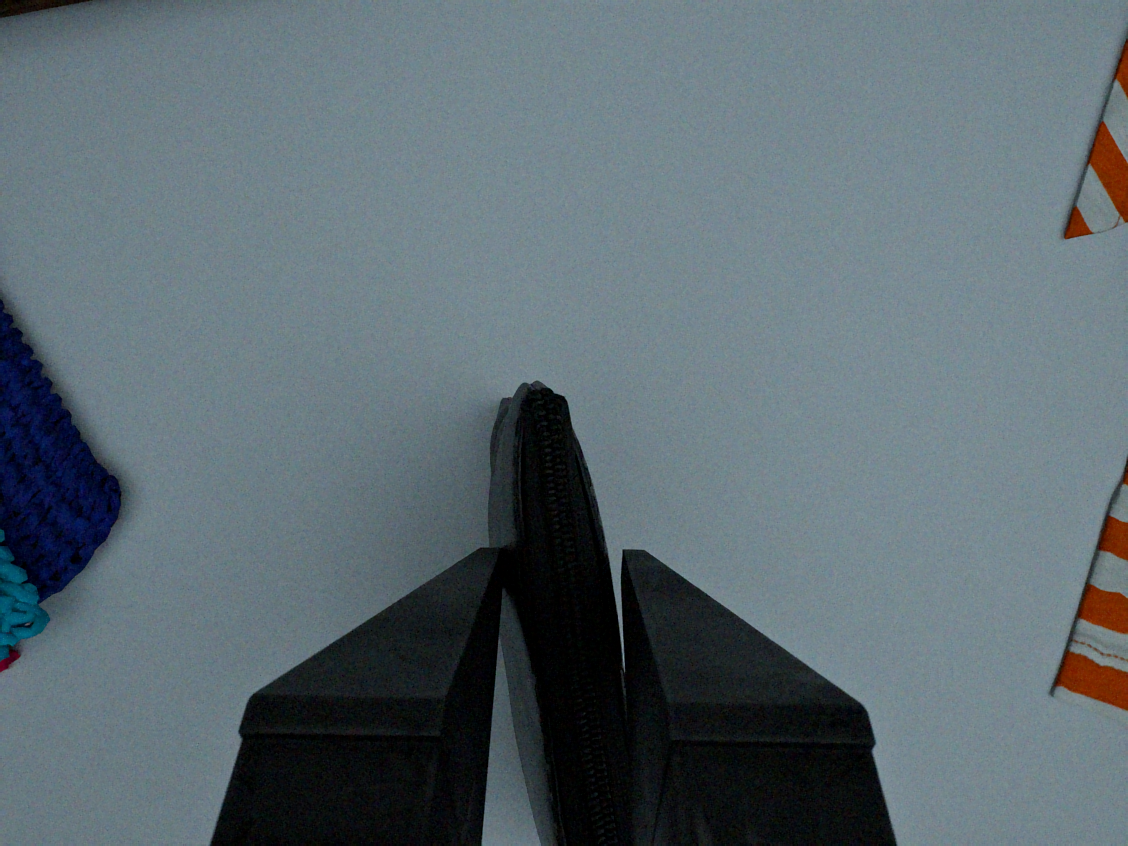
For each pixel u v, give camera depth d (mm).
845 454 291
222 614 265
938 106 295
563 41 278
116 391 261
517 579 180
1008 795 299
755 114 286
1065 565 302
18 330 253
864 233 291
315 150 268
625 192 281
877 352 292
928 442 295
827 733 103
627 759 181
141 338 262
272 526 267
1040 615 300
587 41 279
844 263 291
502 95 275
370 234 270
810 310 289
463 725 126
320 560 269
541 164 277
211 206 264
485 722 160
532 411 168
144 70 262
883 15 292
